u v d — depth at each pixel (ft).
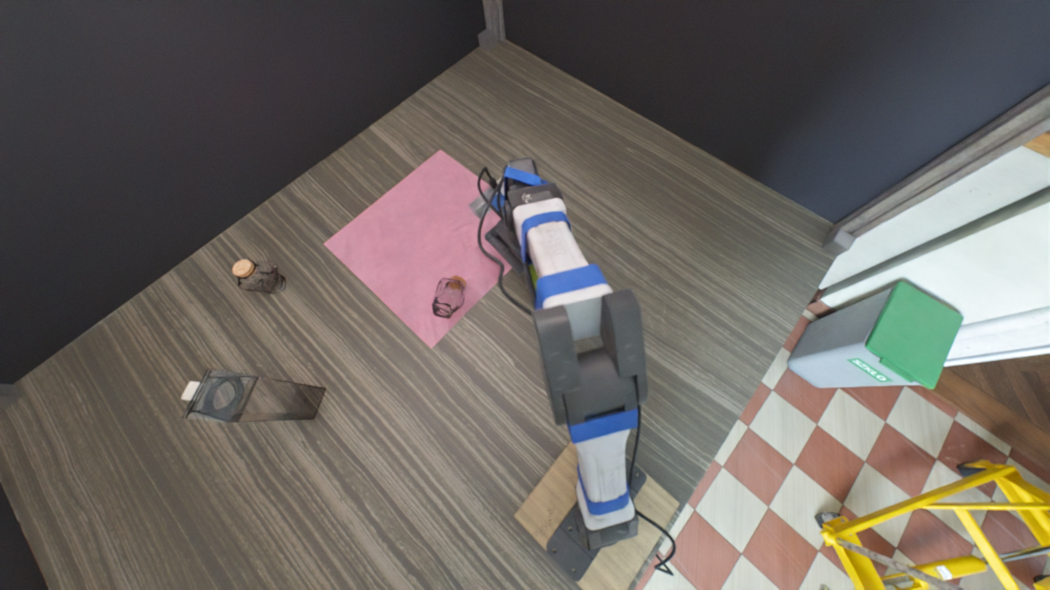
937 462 4.244
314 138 2.648
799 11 1.789
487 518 1.840
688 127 2.708
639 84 2.725
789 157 2.355
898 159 1.958
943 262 3.396
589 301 0.946
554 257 1.083
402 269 2.414
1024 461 4.230
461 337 2.223
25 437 2.041
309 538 1.821
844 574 3.842
